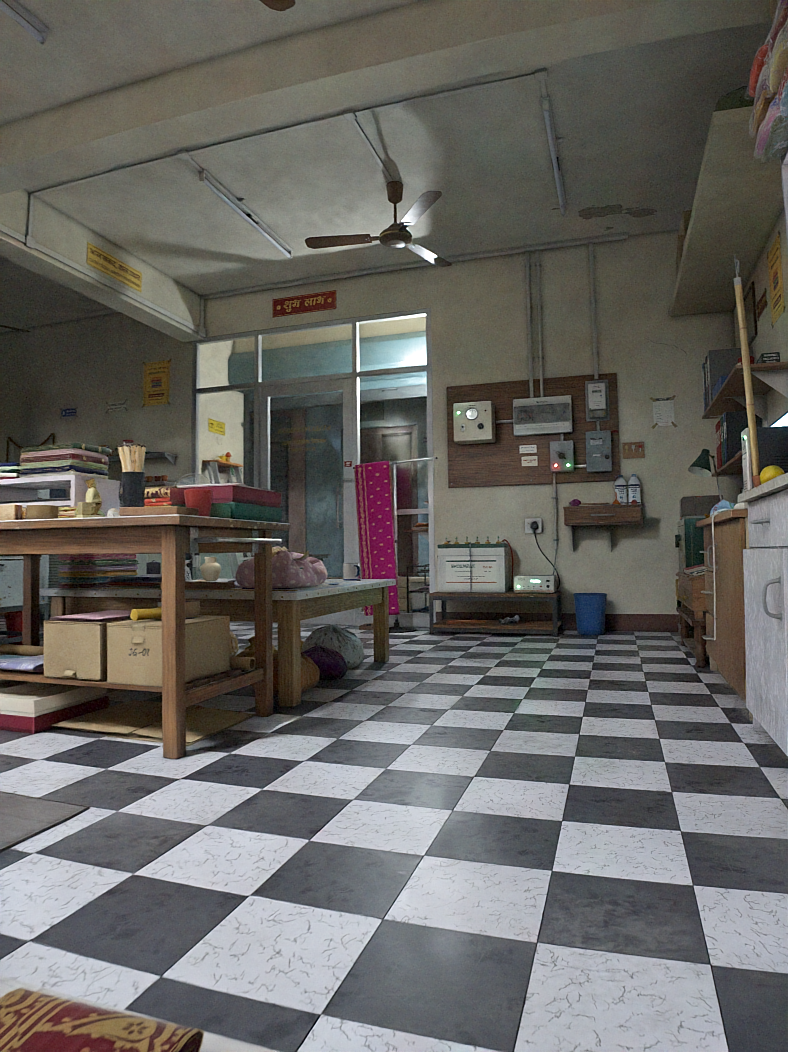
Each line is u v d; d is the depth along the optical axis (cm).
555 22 263.4
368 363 636.4
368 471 538.6
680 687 290.1
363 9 286.5
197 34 298.6
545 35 269.6
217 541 205.4
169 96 321.8
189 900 114.4
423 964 95.6
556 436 517.1
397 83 299.7
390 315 566.1
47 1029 62.7
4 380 699.9
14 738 217.4
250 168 412.0
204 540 207.9
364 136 379.6
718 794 160.9
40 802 158.8
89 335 665.9
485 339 539.5
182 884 120.1
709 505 452.0
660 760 189.3
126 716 240.9
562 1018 82.9
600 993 87.7
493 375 536.3
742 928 101.9
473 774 181.4
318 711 257.4
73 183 419.1
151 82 325.9
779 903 108.7
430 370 553.0
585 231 500.3
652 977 90.7
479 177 426.1
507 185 435.8
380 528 532.8
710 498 452.0
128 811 155.4
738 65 318.7
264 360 671.5
